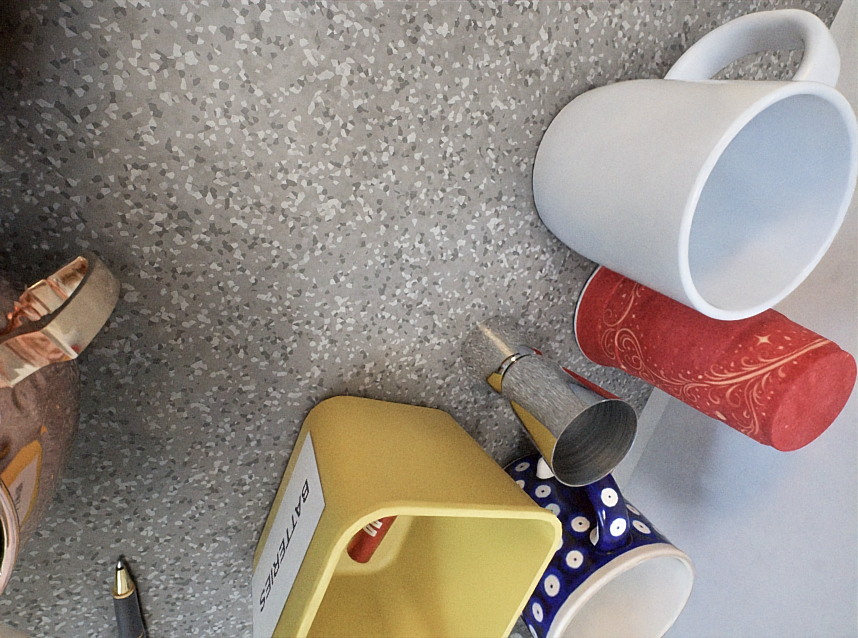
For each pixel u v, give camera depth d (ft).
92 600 0.802
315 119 0.650
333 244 0.724
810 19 0.608
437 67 0.682
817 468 0.875
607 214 0.645
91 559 0.773
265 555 0.802
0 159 0.547
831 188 0.640
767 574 0.920
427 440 0.765
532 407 0.713
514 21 0.697
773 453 0.939
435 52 0.674
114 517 0.761
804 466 0.893
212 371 0.729
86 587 0.789
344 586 0.946
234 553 0.871
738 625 0.950
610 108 0.671
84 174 0.581
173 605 0.865
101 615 0.819
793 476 0.906
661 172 0.564
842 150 0.608
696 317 0.777
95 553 0.772
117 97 0.564
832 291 0.893
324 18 0.610
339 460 0.663
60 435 0.458
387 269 0.771
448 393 0.912
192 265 0.663
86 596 0.795
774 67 0.903
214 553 0.855
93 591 0.796
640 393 1.122
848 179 0.619
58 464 0.455
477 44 0.690
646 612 0.934
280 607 0.676
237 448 0.794
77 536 0.750
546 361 0.775
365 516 0.554
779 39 0.668
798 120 0.625
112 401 0.692
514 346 0.822
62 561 0.757
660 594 0.925
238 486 0.821
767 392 0.677
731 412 0.727
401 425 0.782
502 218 0.812
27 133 0.547
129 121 0.577
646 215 0.585
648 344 0.830
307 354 0.776
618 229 0.635
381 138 0.691
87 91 0.552
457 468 0.714
